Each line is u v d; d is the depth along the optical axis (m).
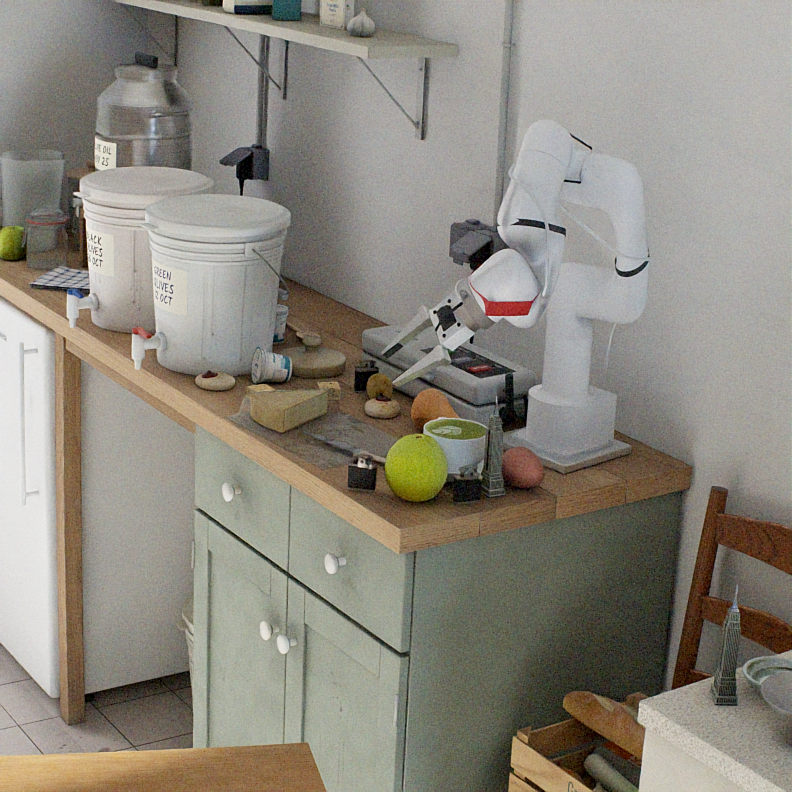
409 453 2.701
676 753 2.195
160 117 3.788
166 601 4.079
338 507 2.764
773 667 2.296
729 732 2.147
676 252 2.942
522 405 3.105
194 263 3.207
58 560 3.860
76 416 3.763
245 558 3.091
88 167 4.344
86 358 3.616
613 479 2.874
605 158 2.753
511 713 2.868
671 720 2.175
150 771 2.143
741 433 2.857
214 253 3.198
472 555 2.733
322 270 3.901
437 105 3.470
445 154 3.466
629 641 2.990
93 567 3.943
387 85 3.609
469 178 3.409
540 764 2.702
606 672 2.976
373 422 3.081
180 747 3.887
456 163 3.439
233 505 3.106
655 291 2.997
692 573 2.994
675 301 2.958
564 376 2.926
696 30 2.835
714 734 2.141
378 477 2.825
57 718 3.969
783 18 2.666
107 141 3.816
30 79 4.350
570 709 2.826
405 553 2.658
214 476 3.155
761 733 2.147
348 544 2.793
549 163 2.686
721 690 2.216
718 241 2.853
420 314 2.721
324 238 3.880
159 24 4.446
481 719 2.832
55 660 3.942
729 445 2.884
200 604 3.263
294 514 2.927
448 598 2.726
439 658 2.746
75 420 3.764
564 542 2.841
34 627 3.991
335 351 3.393
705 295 2.894
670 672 3.067
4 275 3.916
